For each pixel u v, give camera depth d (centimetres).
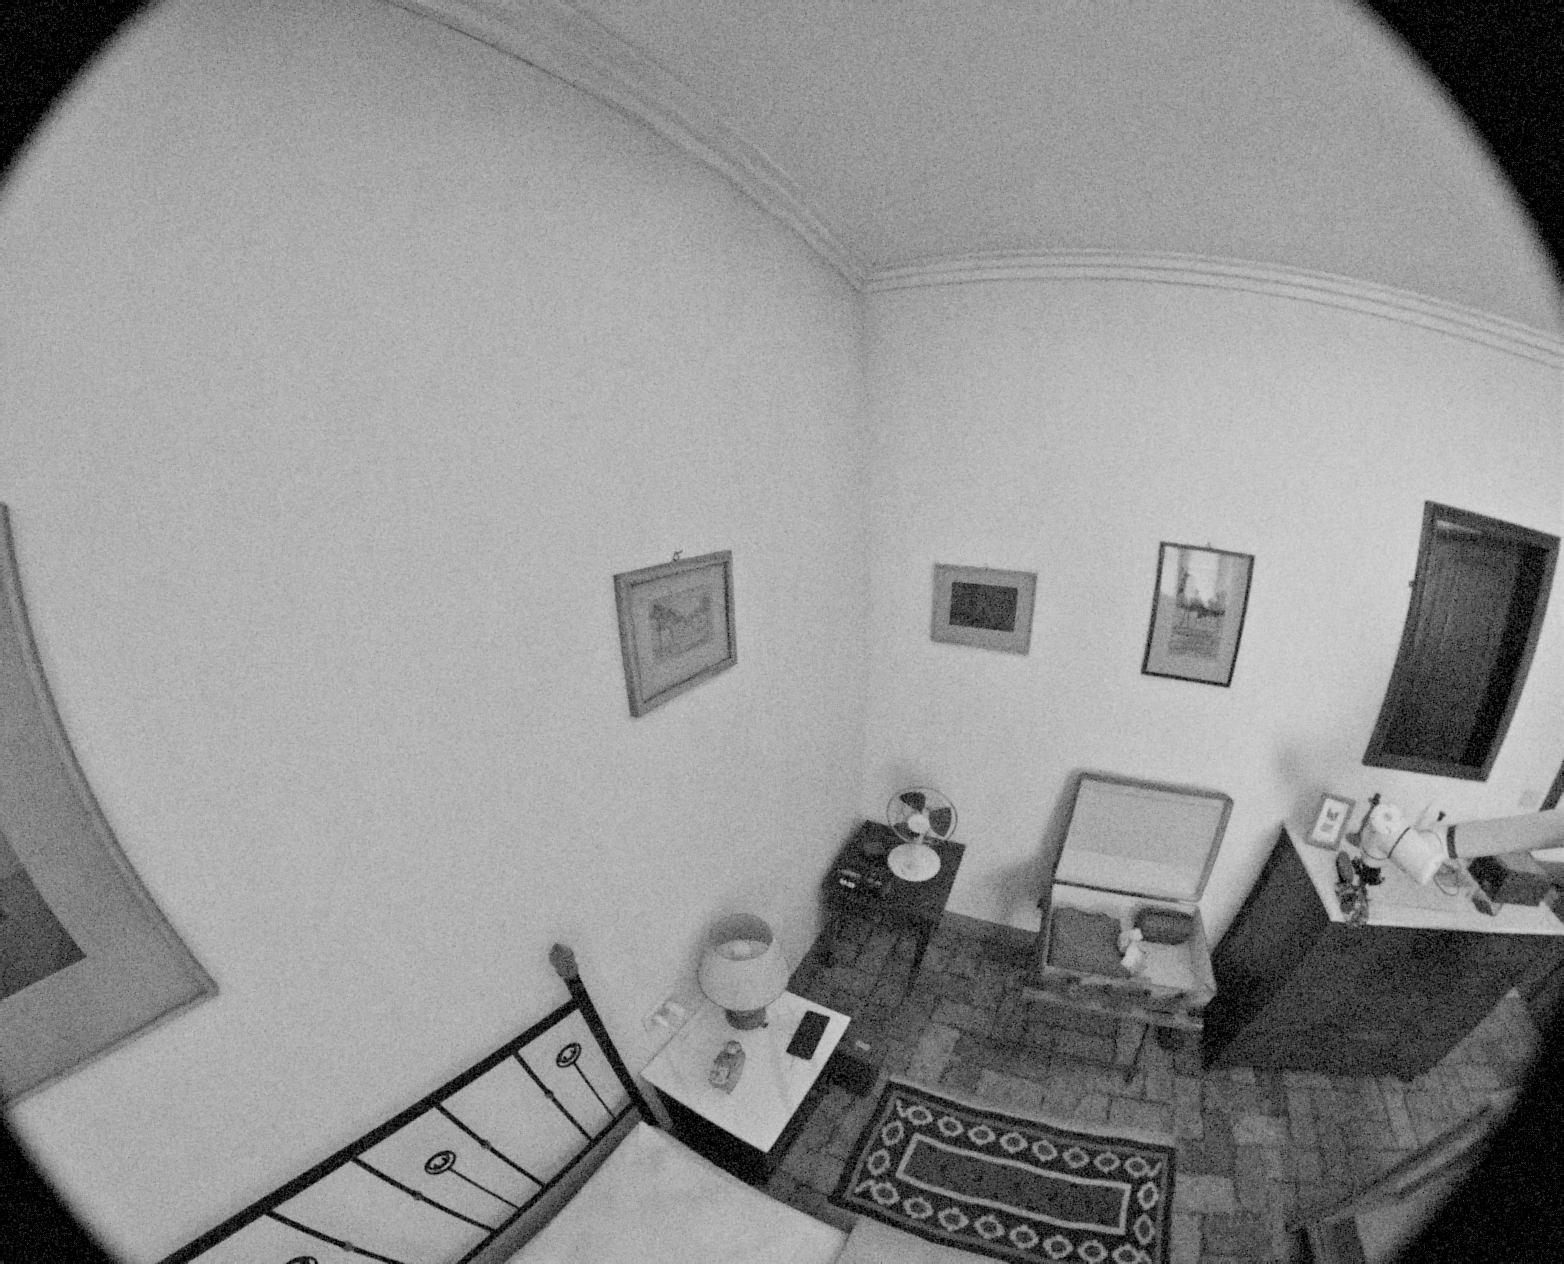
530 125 39.8
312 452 33.8
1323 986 63.8
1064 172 63.3
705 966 97.1
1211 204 53.2
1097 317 105.5
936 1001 160.7
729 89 51.8
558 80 39.2
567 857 71.2
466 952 54.5
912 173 76.8
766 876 135.0
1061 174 64.4
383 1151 36.0
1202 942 100.4
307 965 34.3
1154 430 107.6
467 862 55.4
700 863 104.5
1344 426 68.2
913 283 131.0
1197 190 51.1
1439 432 45.3
